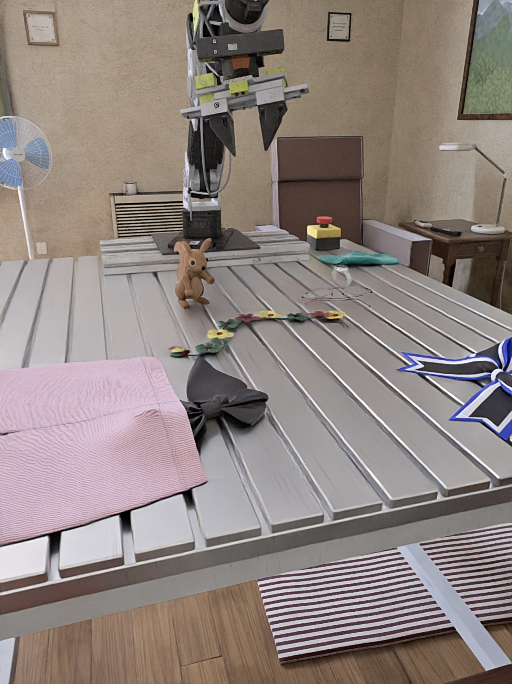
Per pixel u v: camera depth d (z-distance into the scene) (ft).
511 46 9.799
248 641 4.374
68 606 1.465
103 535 1.480
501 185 10.402
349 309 3.219
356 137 10.411
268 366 2.481
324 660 4.223
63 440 1.899
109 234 12.982
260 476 1.719
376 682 4.063
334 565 5.082
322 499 1.642
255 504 1.654
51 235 12.639
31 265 4.203
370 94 13.466
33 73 11.399
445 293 3.505
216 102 2.756
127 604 1.520
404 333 2.884
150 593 1.529
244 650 4.301
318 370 2.440
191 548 1.470
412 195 13.359
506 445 1.881
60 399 2.177
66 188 12.362
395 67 13.394
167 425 1.860
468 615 3.759
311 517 1.552
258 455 1.825
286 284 3.710
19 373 2.400
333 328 2.928
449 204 11.989
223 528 1.502
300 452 1.841
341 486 1.671
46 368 2.447
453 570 5.030
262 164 13.365
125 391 2.213
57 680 4.090
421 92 12.580
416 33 12.549
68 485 1.667
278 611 4.600
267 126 2.748
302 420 2.036
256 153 13.229
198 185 4.018
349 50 12.952
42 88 11.538
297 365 2.490
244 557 1.535
